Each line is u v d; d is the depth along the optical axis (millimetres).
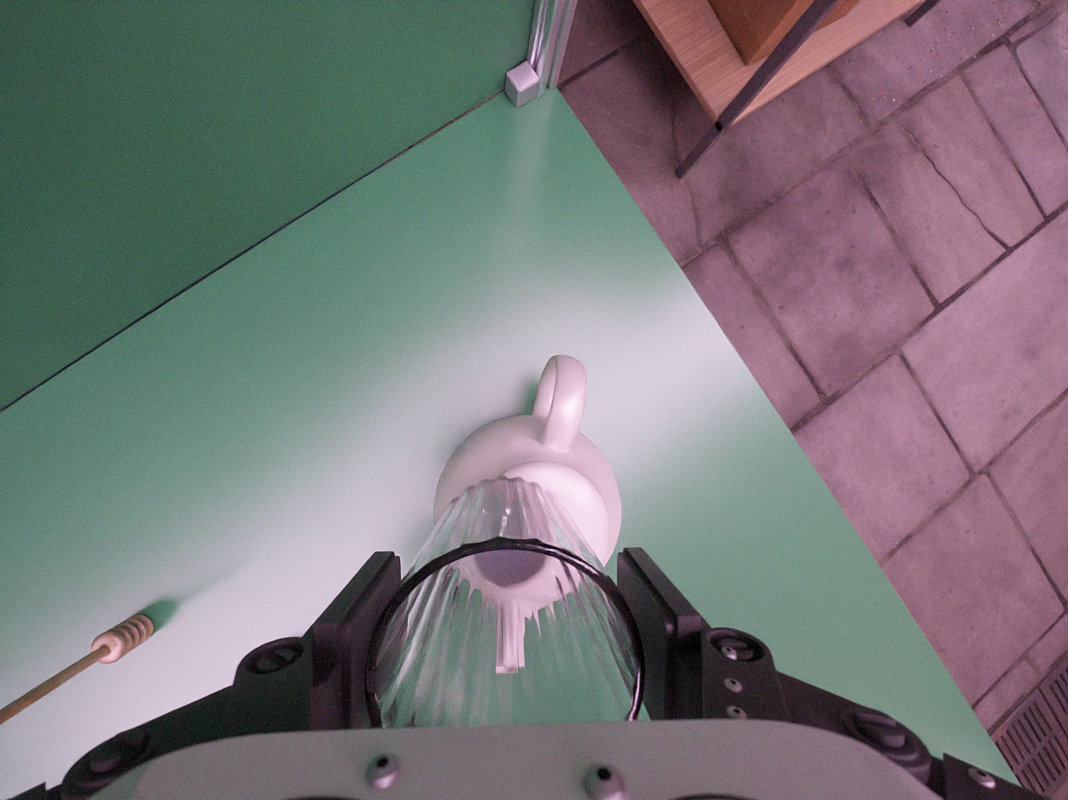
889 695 338
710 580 318
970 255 1321
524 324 302
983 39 1343
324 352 284
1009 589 1324
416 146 294
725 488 321
